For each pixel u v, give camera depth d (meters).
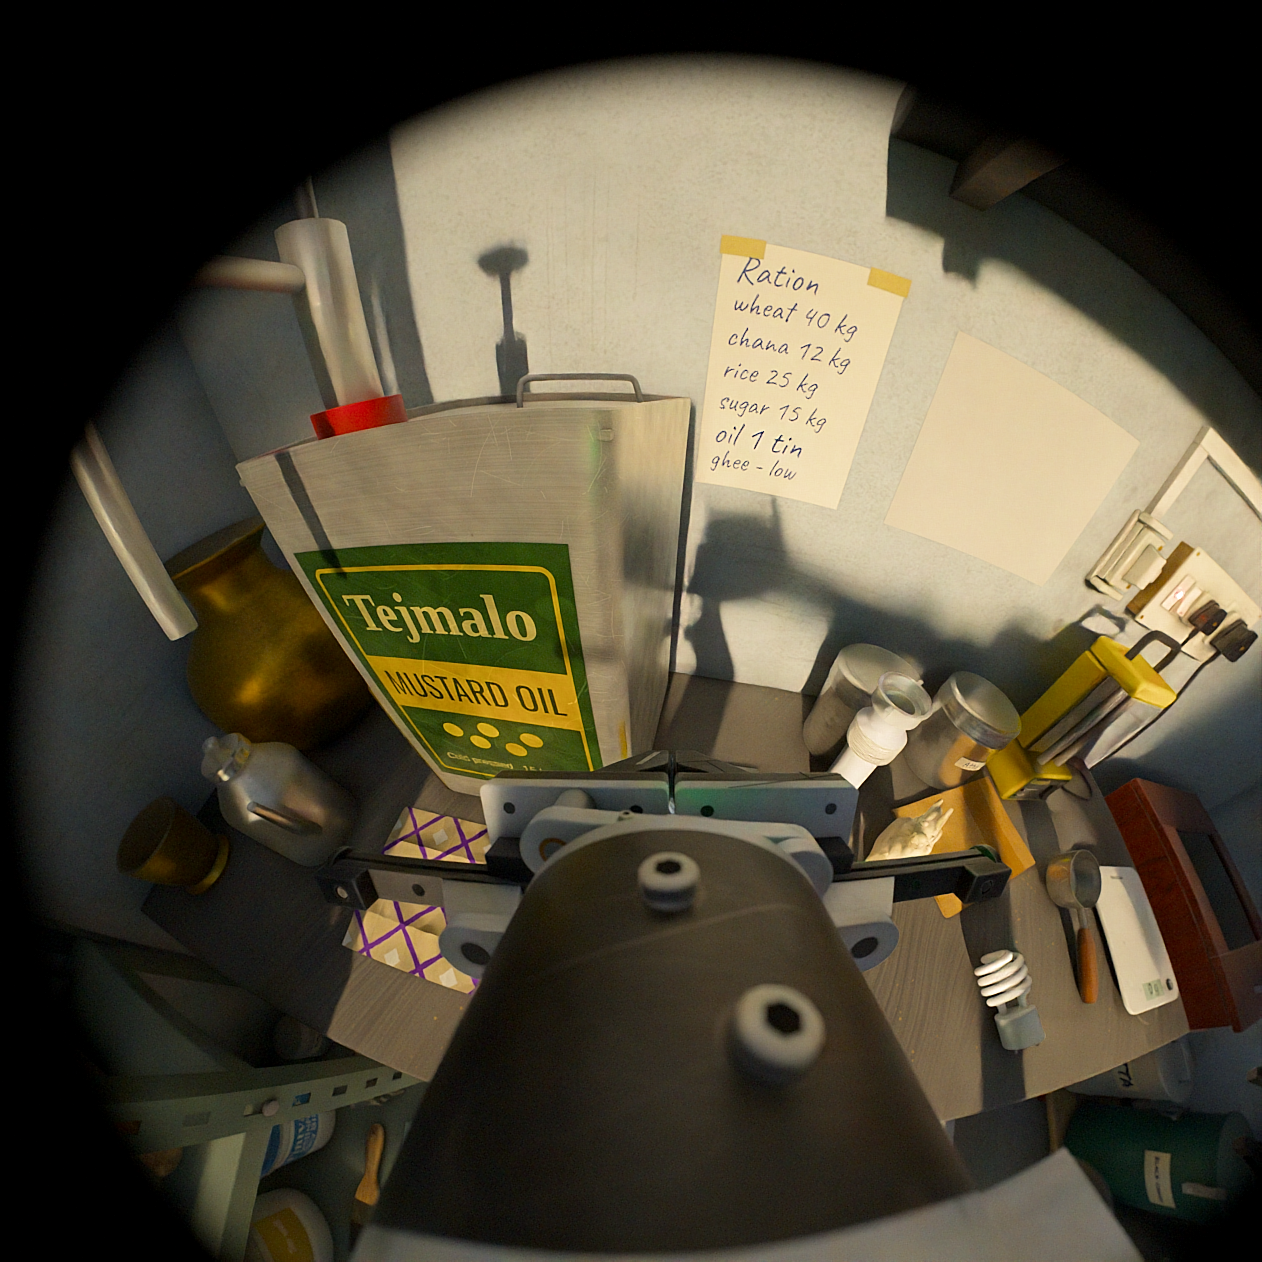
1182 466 0.166
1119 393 0.153
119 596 0.145
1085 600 0.324
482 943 0.052
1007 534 0.293
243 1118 0.104
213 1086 0.097
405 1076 0.289
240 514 0.260
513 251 0.141
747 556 0.373
